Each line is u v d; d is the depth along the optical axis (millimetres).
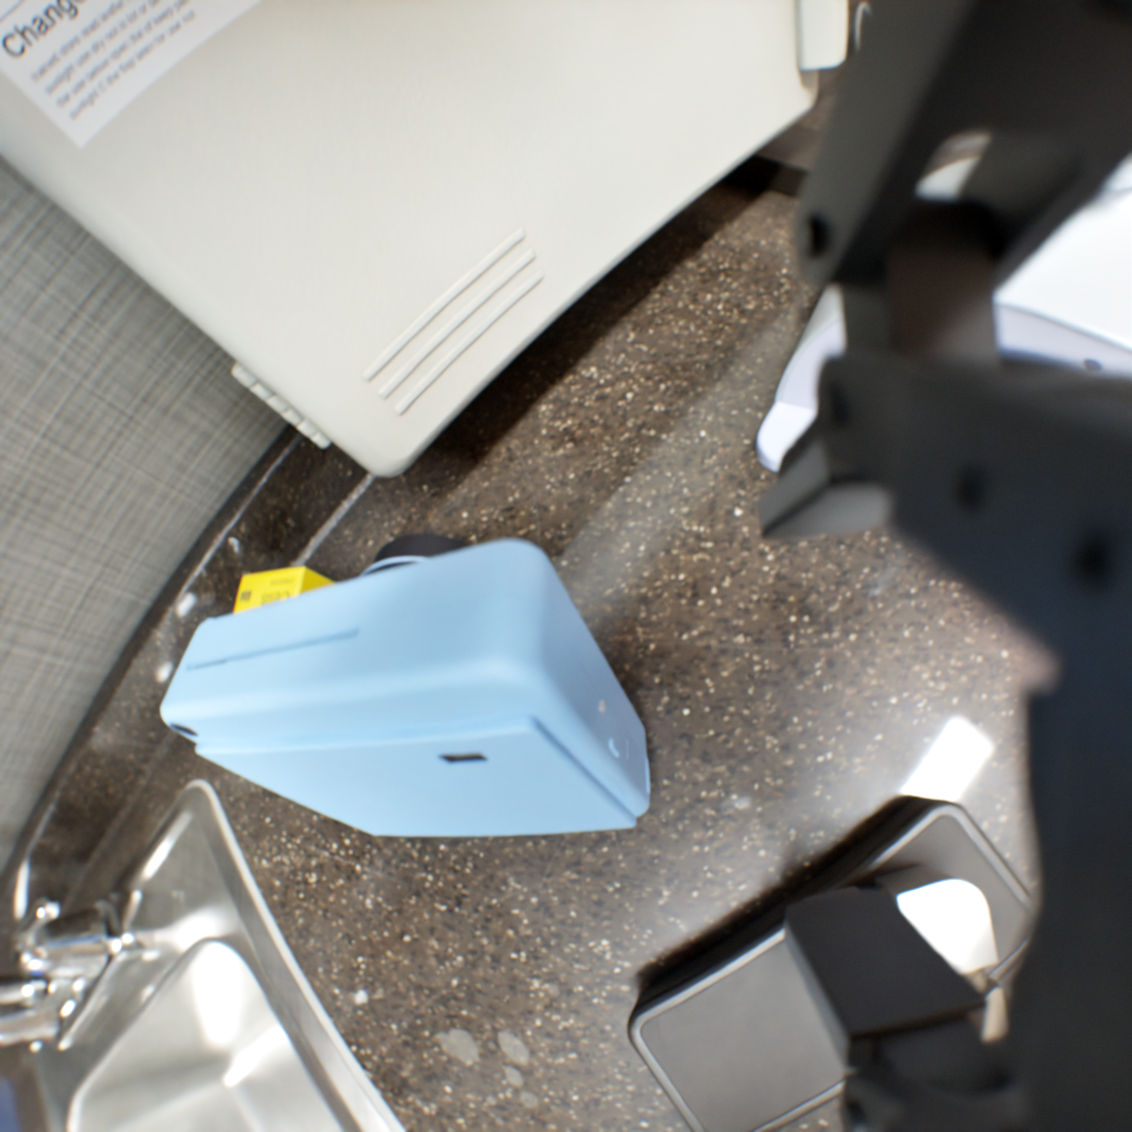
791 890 157
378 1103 162
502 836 197
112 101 64
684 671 199
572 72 130
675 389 250
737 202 295
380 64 96
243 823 241
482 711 103
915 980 54
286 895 217
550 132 142
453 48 104
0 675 190
